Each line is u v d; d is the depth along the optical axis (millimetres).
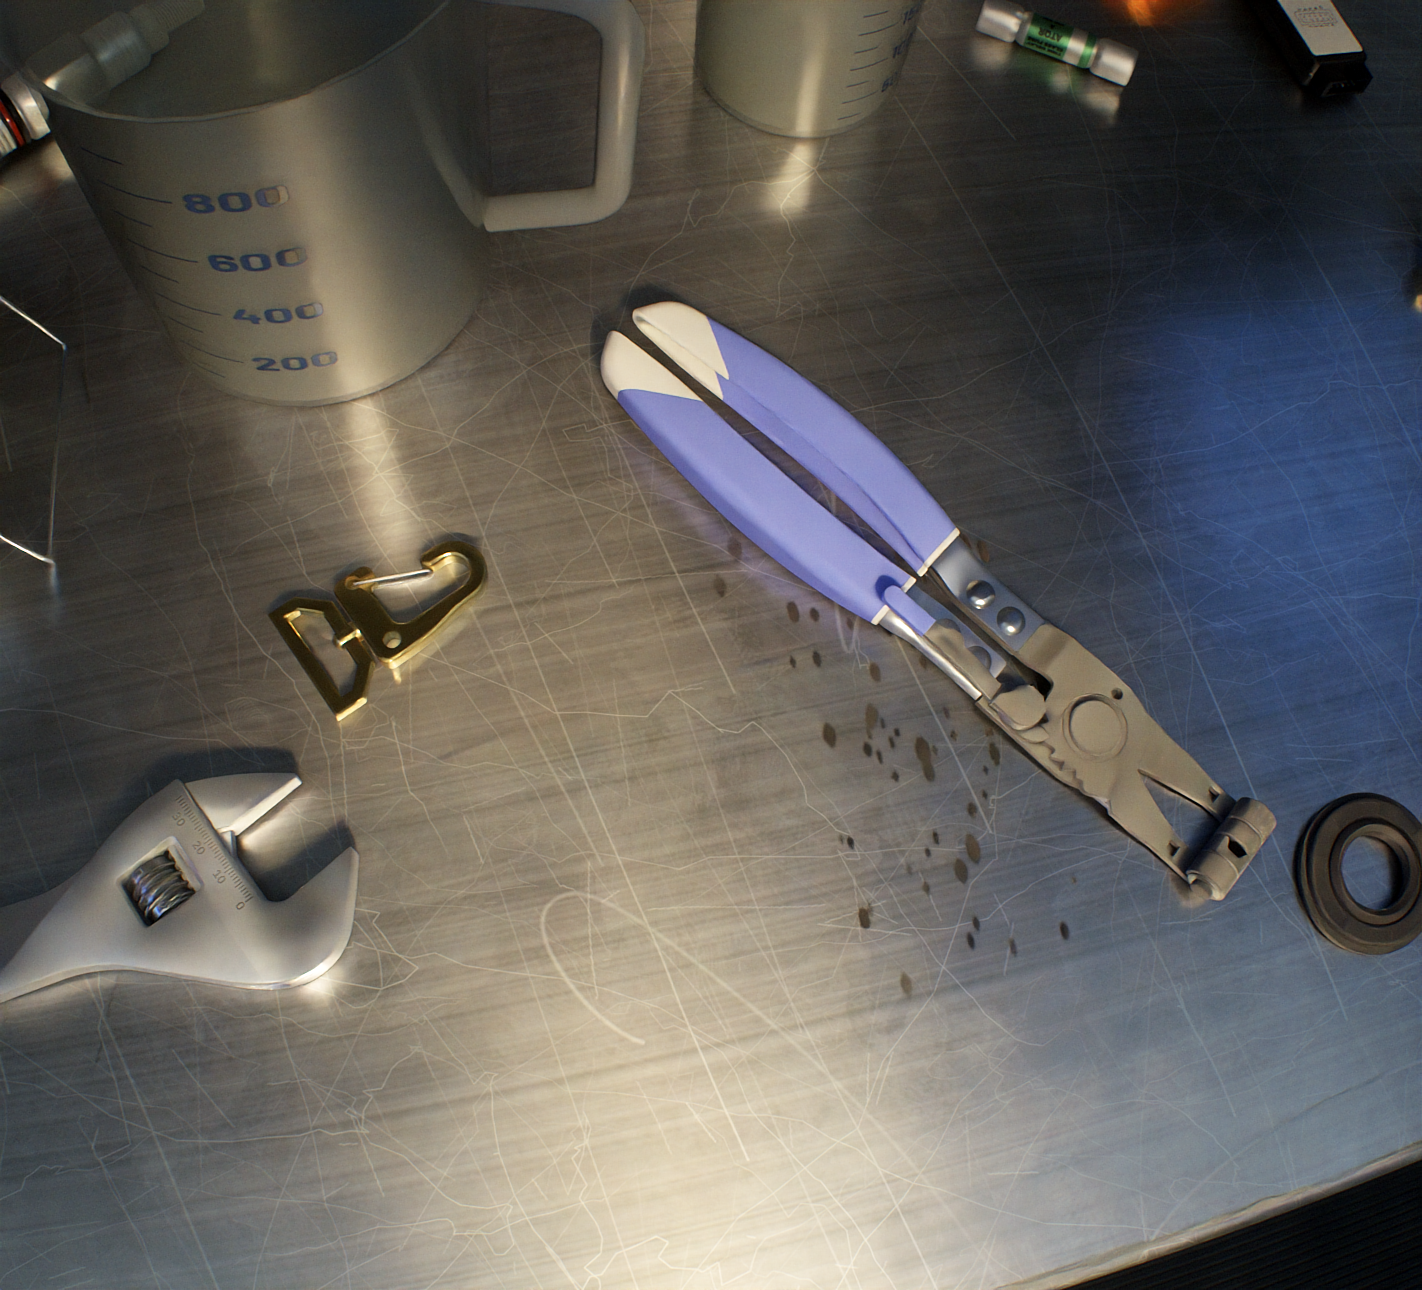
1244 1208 343
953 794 371
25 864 350
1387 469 409
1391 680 388
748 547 387
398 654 366
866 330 410
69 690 364
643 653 377
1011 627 376
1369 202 440
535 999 349
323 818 359
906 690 378
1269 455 407
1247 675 386
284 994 345
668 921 357
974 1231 338
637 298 408
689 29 441
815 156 428
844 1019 352
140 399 390
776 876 362
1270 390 414
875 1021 352
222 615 373
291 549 380
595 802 365
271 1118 336
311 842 357
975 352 410
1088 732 370
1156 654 386
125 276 402
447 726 368
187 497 382
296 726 365
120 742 361
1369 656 390
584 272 410
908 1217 339
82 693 364
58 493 380
